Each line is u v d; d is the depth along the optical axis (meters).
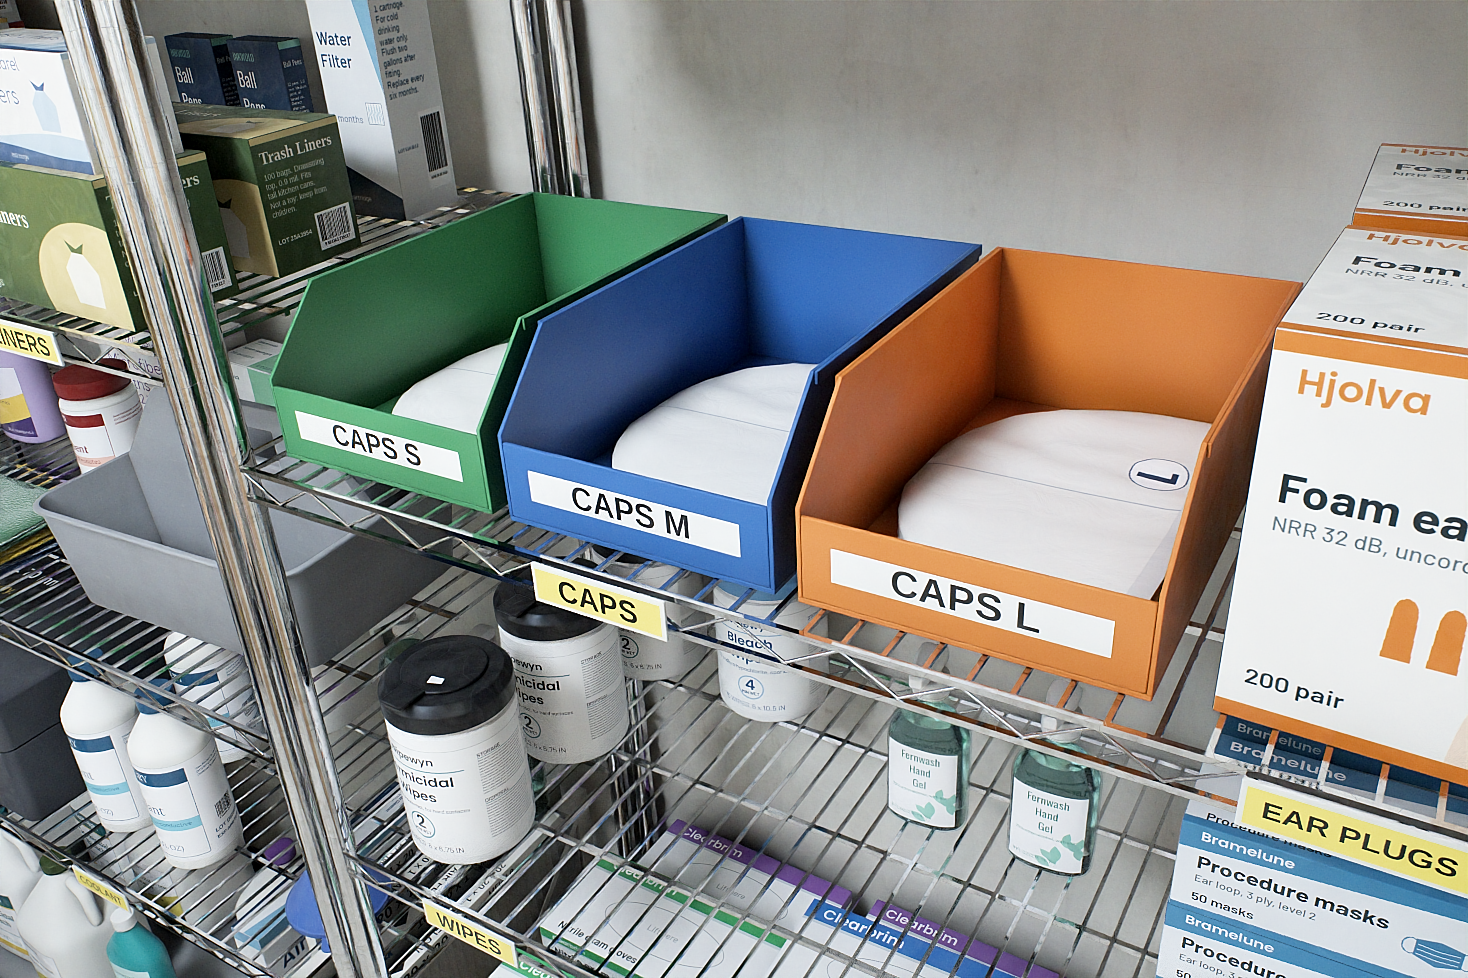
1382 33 0.815
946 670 1.017
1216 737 0.590
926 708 0.657
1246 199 0.903
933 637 0.669
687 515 0.726
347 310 0.932
